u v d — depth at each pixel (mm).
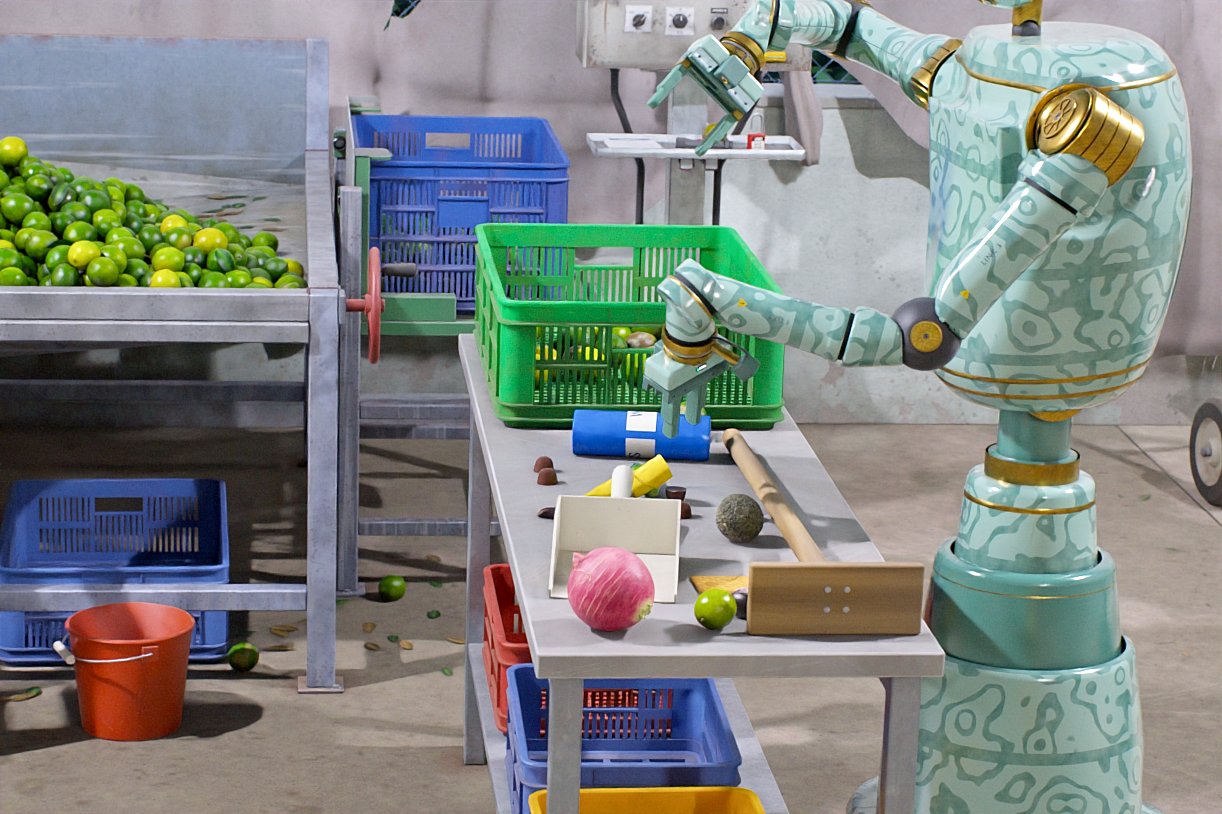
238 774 4944
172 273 5206
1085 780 3960
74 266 5195
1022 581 3937
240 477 6716
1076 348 3807
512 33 6935
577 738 3372
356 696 5330
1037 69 3736
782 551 3735
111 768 4953
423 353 7205
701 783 4029
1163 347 7322
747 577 3609
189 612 5444
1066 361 3815
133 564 6003
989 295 3660
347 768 4985
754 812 3872
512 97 6978
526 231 4818
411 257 5847
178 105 6599
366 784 4917
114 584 5307
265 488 6634
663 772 4021
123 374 7147
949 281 3661
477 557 4925
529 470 4072
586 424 4128
